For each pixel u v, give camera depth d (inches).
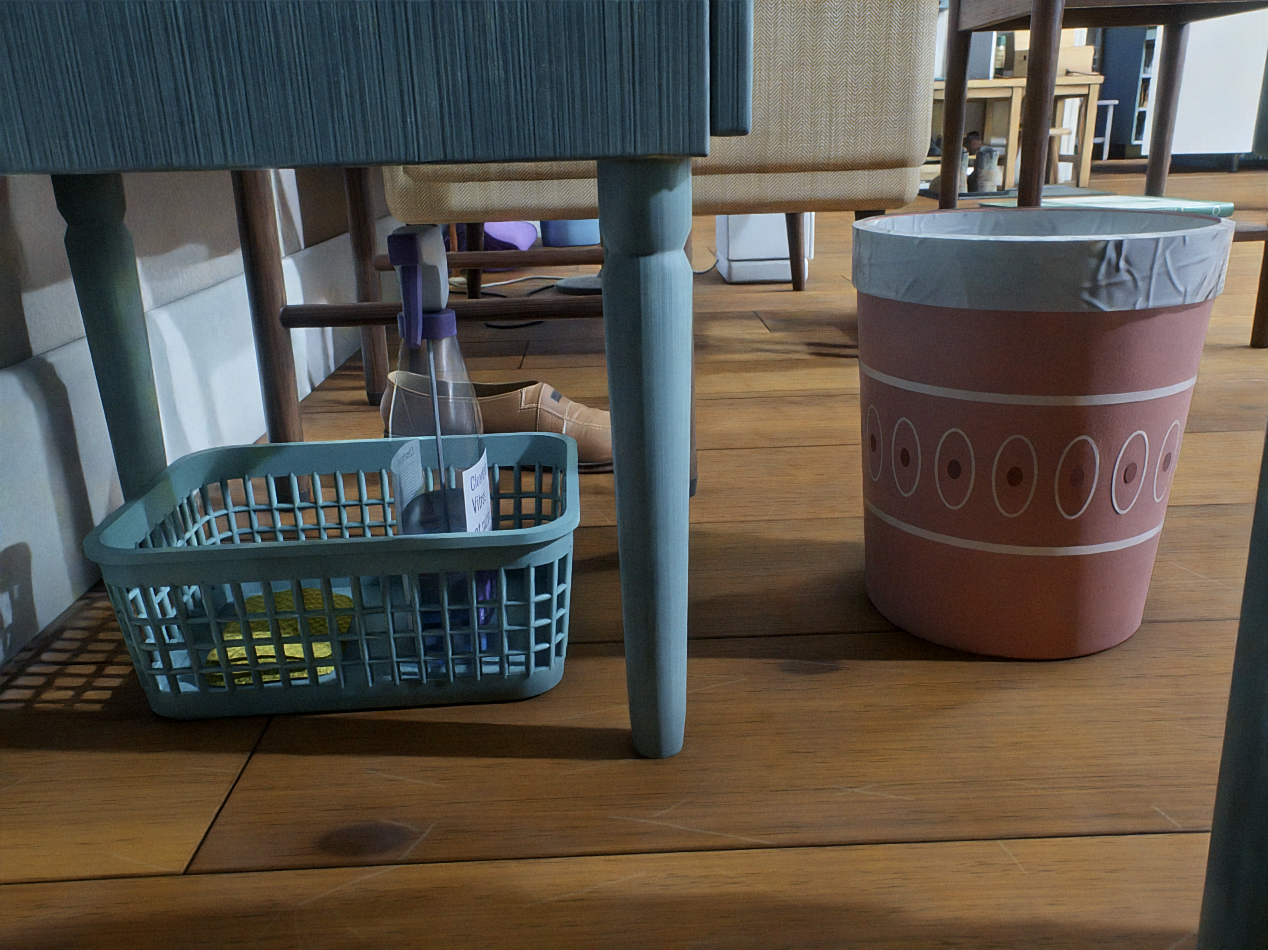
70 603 29.34
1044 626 24.37
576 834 19.18
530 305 34.25
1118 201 61.04
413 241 21.44
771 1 49.61
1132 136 279.41
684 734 22.21
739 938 16.63
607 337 18.88
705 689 23.96
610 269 18.31
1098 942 16.38
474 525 24.32
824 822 19.31
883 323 24.26
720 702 23.40
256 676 22.82
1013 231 28.69
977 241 21.62
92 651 26.65
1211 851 12.84
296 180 54.14
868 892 17.54
